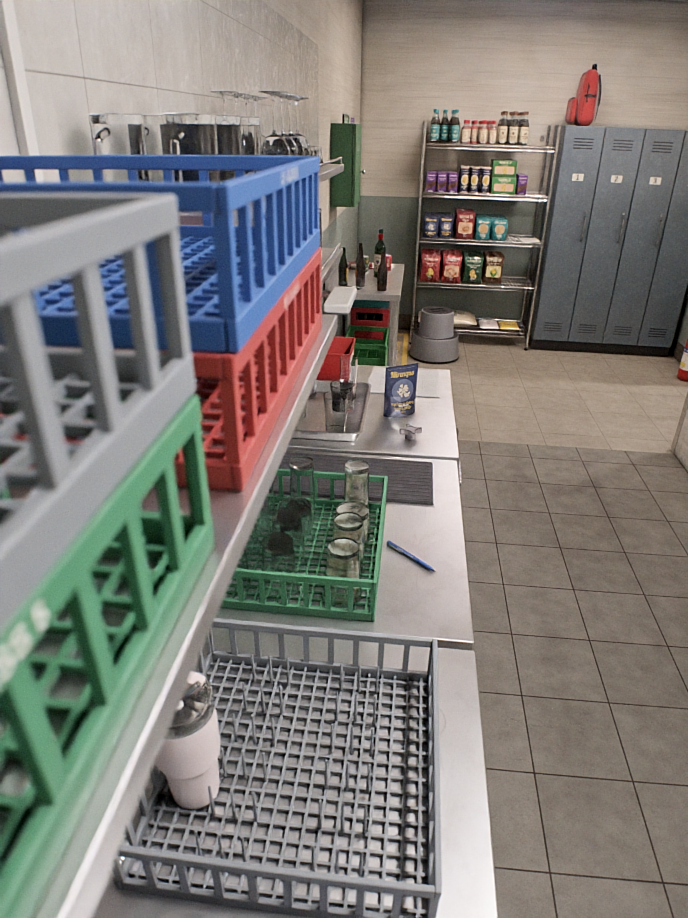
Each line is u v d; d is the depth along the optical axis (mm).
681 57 4630
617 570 2731
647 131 4521
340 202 3695
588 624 2429
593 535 2967
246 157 687
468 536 2948
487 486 3361
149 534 369
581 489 3346
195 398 325
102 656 237
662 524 3056
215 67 1516
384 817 849
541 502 3224
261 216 428
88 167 707
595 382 4775
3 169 716
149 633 282
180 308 302
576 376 4884
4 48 735
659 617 2465
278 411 536
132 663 265
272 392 534
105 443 231
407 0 4666
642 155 4602
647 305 5130
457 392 4543
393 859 798
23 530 181
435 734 856
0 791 233
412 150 5179
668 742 1949
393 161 5237
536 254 5454
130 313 259
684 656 2278
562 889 1557
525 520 3074
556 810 1749
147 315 263
